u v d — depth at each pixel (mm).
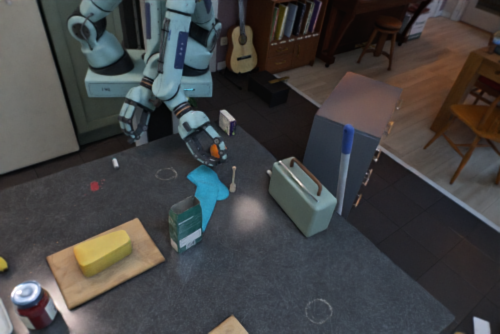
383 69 4209
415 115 3521
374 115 1912
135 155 1324
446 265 2238
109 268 963
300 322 926
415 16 4460
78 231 1058
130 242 985
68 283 921
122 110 1247
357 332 922
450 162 3021
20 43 1971
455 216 2559
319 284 1012
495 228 2510
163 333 870
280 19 3451
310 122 3239
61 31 2094
